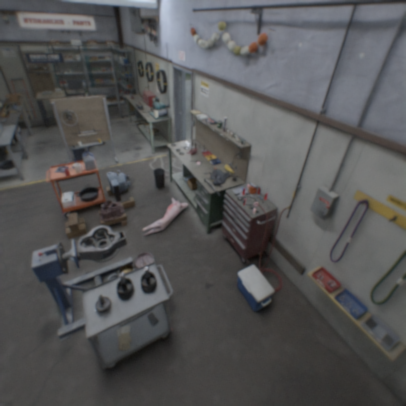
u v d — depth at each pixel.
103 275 3.394
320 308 3.074
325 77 2.294
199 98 4.708
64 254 2.568
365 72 1.987
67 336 2.737
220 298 3.212
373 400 2.388
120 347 2.474
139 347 2.500
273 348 2.737
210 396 2.359
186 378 2.470
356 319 2.378
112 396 2.327
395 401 2.389
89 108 5.464
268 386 2.445
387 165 1.988
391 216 2.046
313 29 2.300
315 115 2.432
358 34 1.969
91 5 8.389
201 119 4.435
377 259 2.251
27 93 8.271
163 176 5.159
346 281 2.620
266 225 3.168
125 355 2.440
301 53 2.471
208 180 3.922
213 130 4.467
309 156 2.673
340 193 2.436
